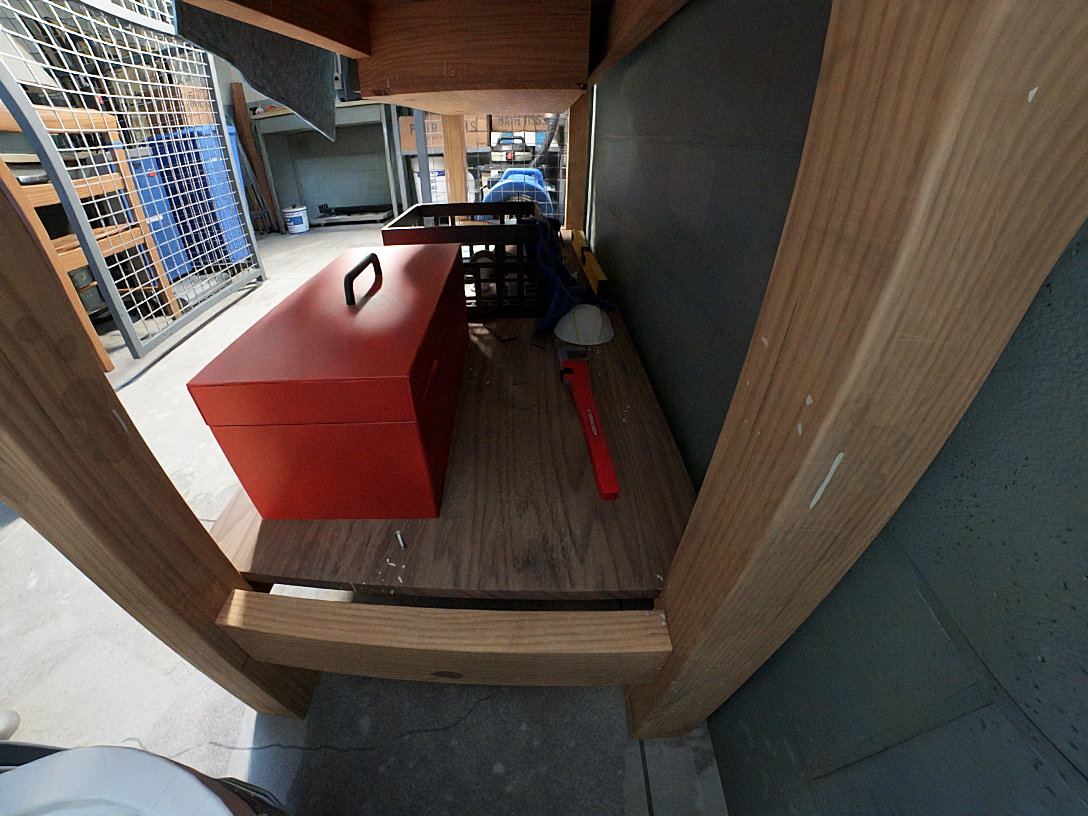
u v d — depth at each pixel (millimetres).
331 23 501
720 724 411
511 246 1413
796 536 191
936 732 162
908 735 178
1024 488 138
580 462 502
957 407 144
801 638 292
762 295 372
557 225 1140
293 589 593
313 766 394
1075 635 116
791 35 285
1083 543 116
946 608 170
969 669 152
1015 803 130
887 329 125
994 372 154
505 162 2371
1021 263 108
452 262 597
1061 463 124
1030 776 126
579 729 447
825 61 132
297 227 2921
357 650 322
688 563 291
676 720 384
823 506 178
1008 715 133
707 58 455
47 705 401
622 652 312
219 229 1847
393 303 457
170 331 1261
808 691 273
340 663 344
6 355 161
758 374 201
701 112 490
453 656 320
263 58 510
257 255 1797
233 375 324
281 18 389
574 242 1425
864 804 197
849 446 156
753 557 202
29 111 722
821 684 259
